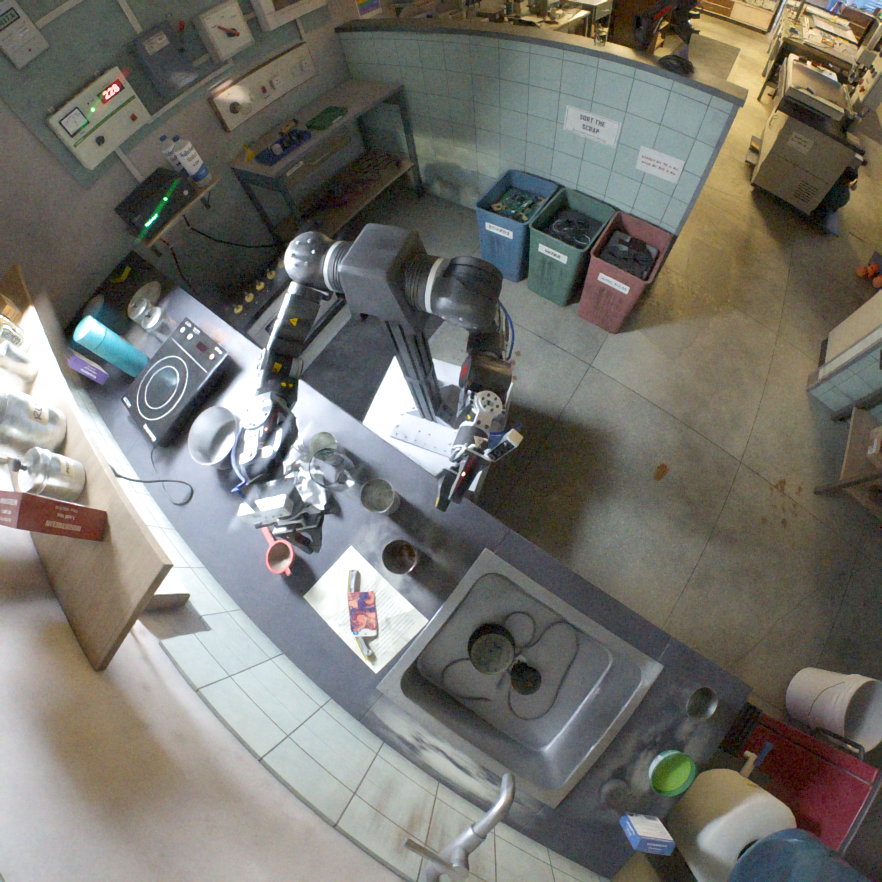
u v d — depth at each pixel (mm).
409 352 851
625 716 588
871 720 706
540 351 1828
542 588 717
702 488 1466
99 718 297
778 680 1079
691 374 1659
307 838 326
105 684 348
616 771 546
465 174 2022
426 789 552
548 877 410
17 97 674
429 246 2186
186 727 387
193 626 616
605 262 1425
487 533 778
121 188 1227
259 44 1245
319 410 942
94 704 308
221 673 538
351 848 344
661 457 1551
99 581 396
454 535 787
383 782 514
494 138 1672
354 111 1555
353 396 1893
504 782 385
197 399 977
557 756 651
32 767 185
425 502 822
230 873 223
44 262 1111
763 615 1207
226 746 404
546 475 1614
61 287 1231
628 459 1576
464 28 1178
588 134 1341
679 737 546
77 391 1061
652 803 499
